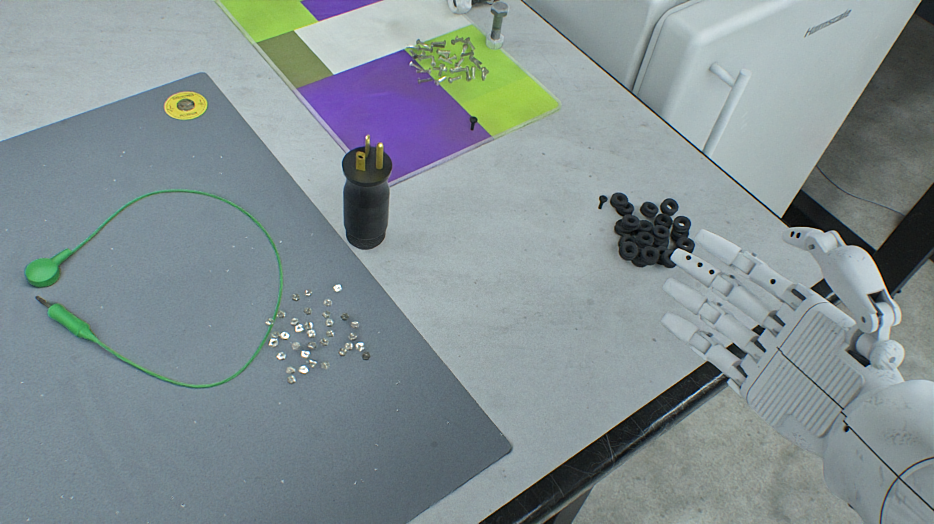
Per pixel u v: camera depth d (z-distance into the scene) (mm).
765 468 1420
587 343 601
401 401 553
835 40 1015
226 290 593
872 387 425
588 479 540
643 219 684
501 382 573
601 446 551
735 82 826
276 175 667
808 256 678
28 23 752
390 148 700
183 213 633
